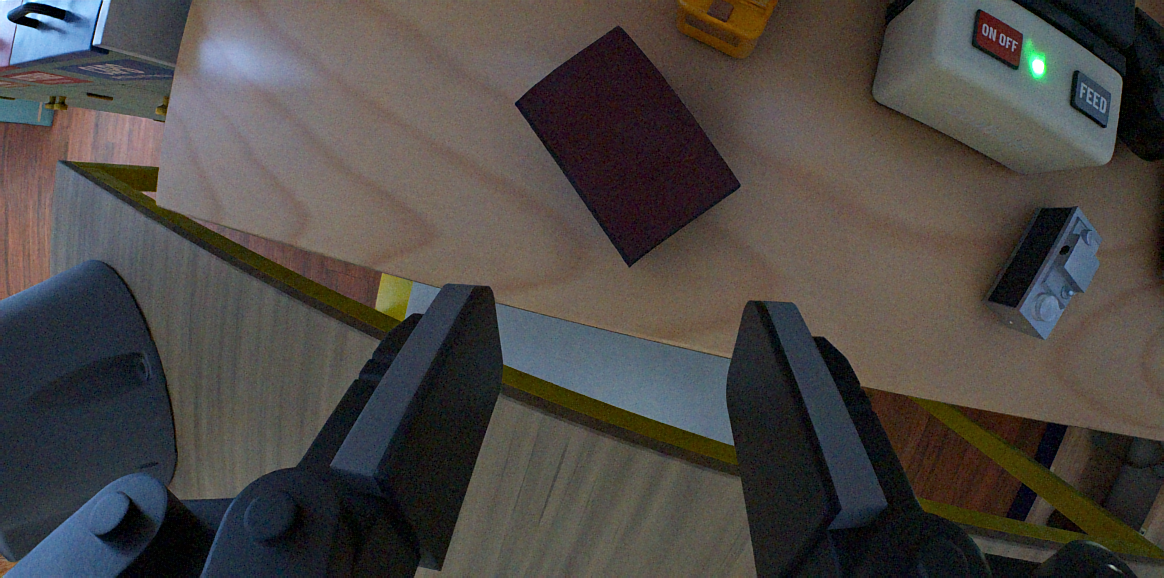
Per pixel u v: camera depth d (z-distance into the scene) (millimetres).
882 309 191
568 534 225
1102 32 103
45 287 214
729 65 189
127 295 259
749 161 193
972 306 183
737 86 190
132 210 255
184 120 239
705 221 199
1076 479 861
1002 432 1001
